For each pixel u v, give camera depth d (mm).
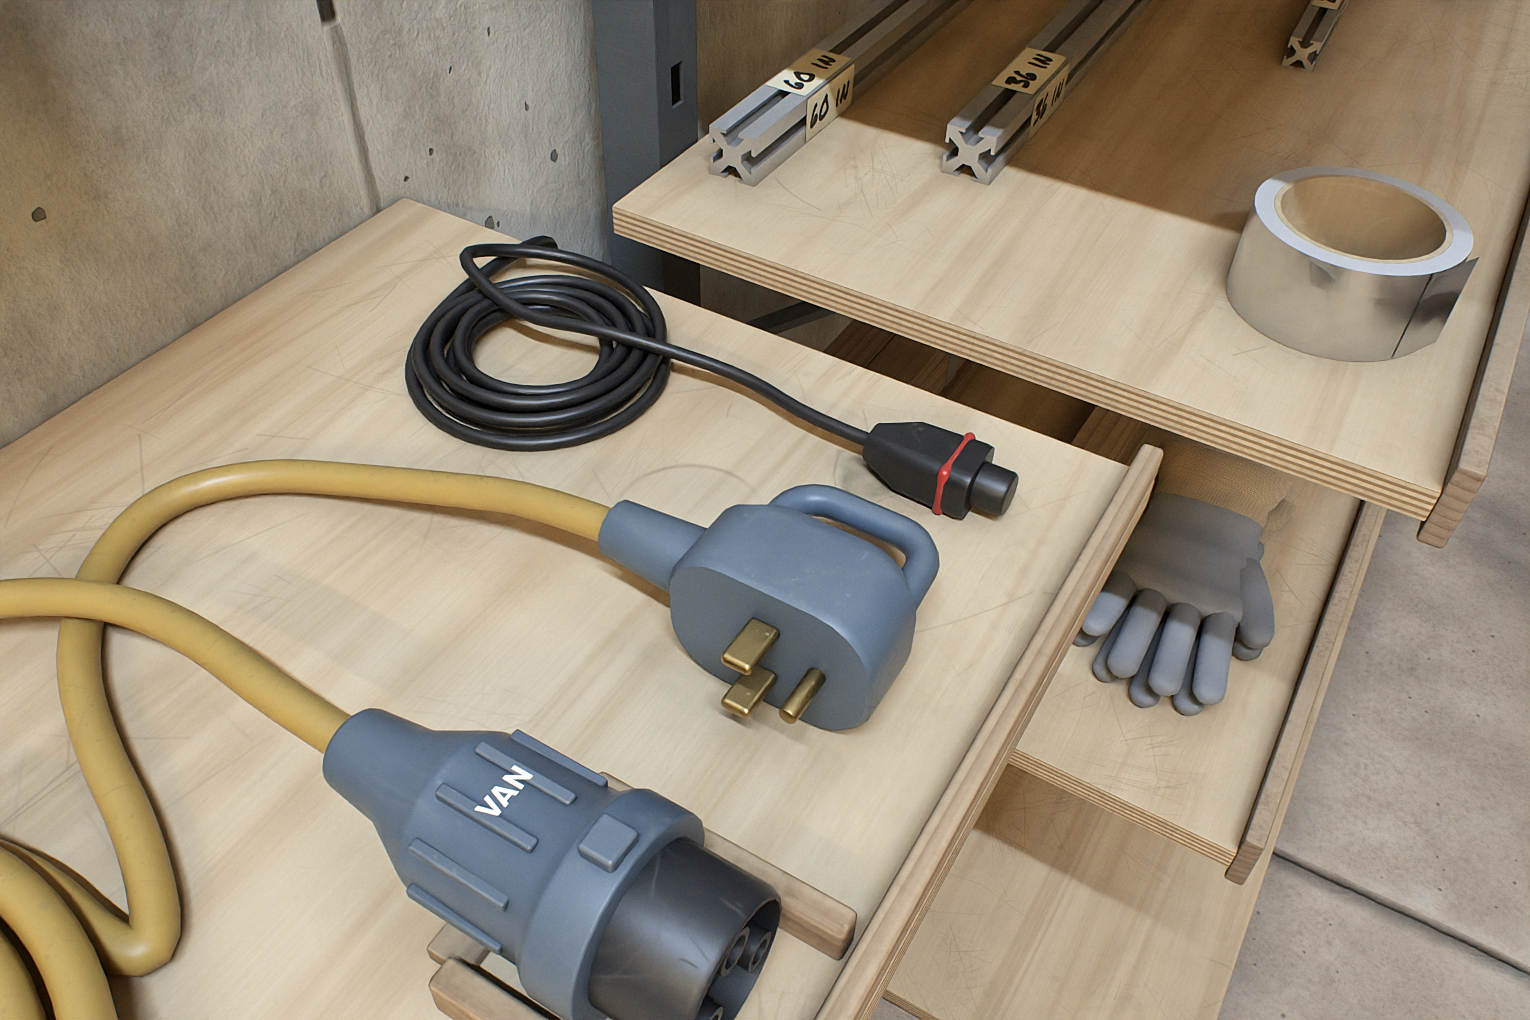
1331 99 794
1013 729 387
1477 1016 1149
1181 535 885
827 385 527
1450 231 586
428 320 533
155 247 519
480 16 635
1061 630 413
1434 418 565
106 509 465
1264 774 780
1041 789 1220
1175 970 1089
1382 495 544
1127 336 606
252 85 530
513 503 433
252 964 339
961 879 1149
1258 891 1146
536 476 482
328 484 460
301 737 358
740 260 660
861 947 331
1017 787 1221
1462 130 766
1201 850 754
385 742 340
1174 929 1117
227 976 337
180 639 383
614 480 482
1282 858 1262
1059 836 1183
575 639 424
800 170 718
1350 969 1179
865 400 520
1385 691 1418
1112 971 1088
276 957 341
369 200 615
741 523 388
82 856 362
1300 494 966
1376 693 1416
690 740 395
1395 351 593
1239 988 1163
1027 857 1166
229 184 539
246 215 553
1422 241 610
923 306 621
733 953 302
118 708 400
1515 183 720
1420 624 1492
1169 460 940
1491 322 620
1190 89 801
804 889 341
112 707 400
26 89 447
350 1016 330
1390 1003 1156
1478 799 1317
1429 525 541
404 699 404
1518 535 1605
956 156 710
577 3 698
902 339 974
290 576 442
